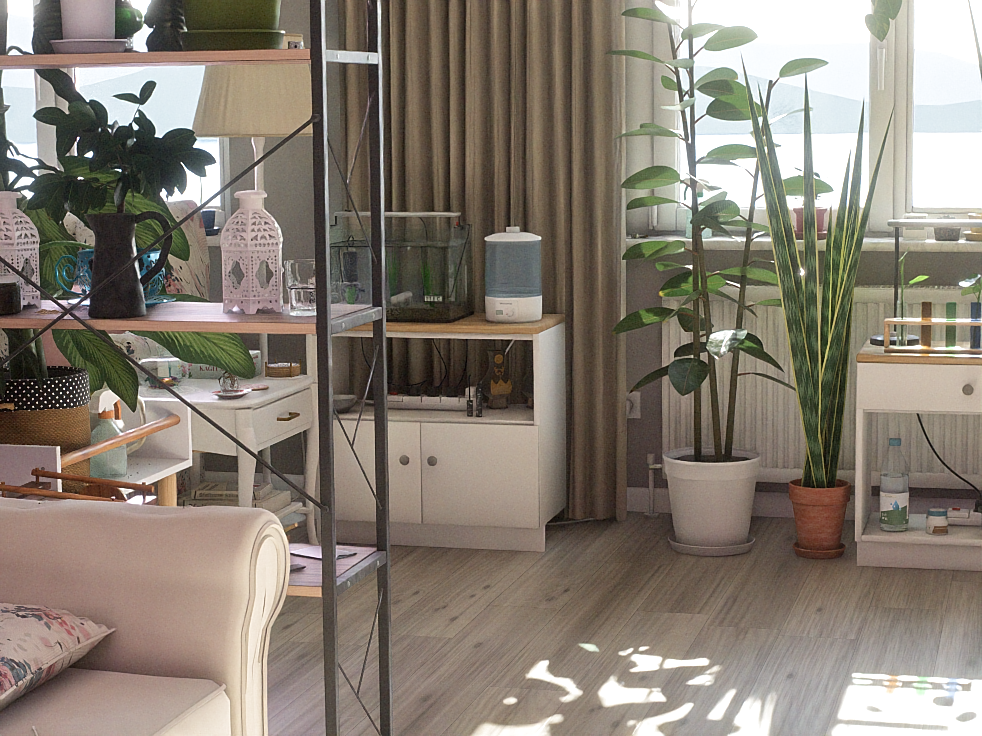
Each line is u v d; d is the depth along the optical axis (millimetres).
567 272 6247
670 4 6415
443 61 6280
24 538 3288
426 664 4811
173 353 4077
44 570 3267
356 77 6359
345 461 6050
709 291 5854
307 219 6756
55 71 3890
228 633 3160
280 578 3345
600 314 6232
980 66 5608
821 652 4873
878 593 5448
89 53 3399
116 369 3981
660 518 6464
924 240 6174
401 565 5847
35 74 6928
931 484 6213
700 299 6323
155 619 3192
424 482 5996
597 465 6296
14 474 3959
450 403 6132
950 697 4491
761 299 6275
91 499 3580
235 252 3518
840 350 5788
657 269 6481
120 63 3393
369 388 6476
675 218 6496
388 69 6349
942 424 6188
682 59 5616
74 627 3104
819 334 5755
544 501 5981
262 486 5907
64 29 3460
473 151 6262
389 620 3704
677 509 5962
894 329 5895
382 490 3670
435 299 5972
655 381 6526
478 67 6243
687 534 5951
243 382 5818
